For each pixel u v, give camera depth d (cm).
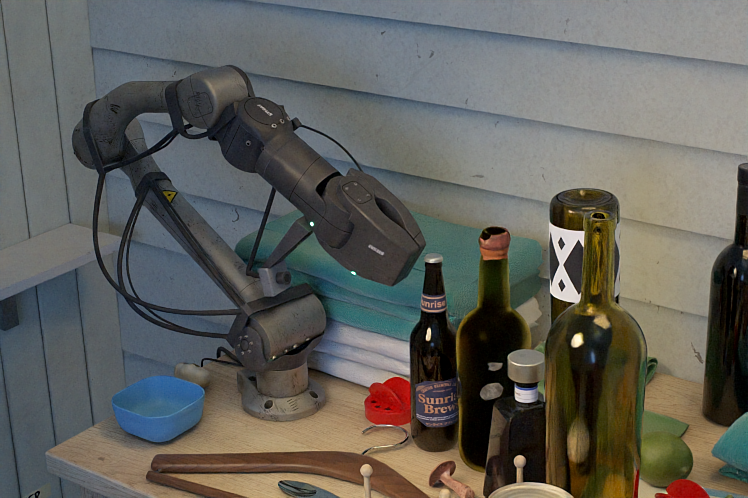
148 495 160.7
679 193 176.7
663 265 181.4
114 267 247.8
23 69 222.8
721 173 172.7
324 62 204.4
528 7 181.2
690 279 179.6
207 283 234.8
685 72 171.4
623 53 175.7
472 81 190.0
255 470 163.9
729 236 174.1
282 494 159.7
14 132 223.8
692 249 178.4
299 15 205.1
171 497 159.8
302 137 211.4
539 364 148.3
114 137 182.2
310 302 177.4
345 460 163.6
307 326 176.0
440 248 184.2
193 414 171.8
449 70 191.8
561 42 180.5
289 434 172.7
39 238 229.8
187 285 237.8
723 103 169.4
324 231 163.7
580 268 150.0
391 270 162.3
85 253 223.0
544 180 188.0
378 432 172.5
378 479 159.6
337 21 201.2
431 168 198.6
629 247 183.7
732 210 173.0
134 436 173.3
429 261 160.2
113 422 176.8
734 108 168.8
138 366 252.9
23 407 237.0
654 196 178.9
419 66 194.6
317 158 165.1
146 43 225.1
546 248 191.4
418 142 198.9
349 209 161.0
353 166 208.0
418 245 161.7
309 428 173.9
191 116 169.9
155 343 247.4
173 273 239.1
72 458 168.7
